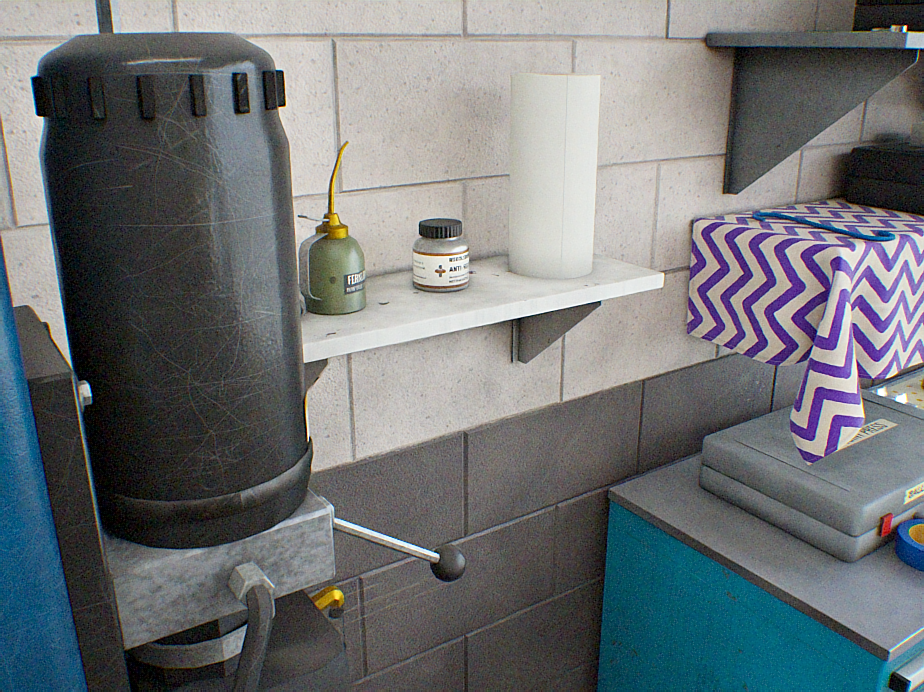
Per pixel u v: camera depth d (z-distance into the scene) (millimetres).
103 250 539
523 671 1633
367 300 1091
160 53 512
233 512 609
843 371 1320
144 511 598
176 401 572
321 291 1021
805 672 1263
